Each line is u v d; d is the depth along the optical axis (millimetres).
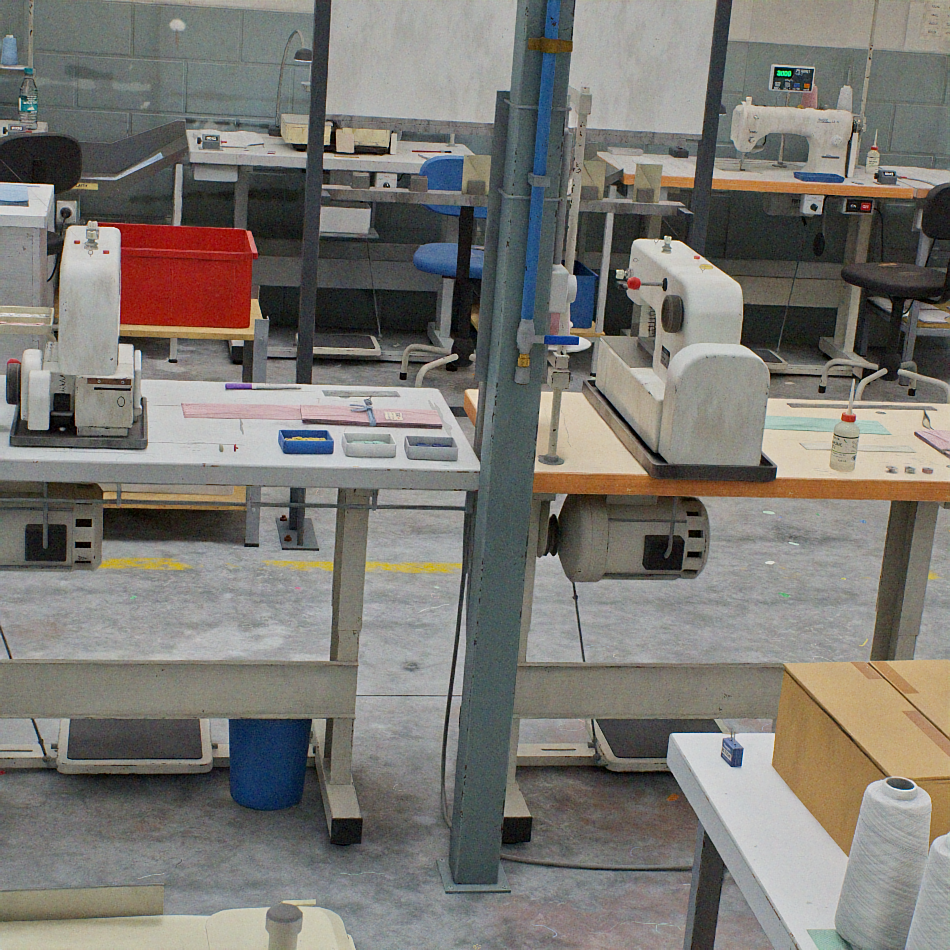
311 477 3349
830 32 7649
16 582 4807
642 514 3596
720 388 3396
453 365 7131
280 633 4619
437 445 3472
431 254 6643
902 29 7695
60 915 1233
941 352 8079
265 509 5487
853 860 1894
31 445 3325
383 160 6867
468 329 6773
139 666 3579
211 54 7298
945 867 1764
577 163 3315
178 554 5084
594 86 5082
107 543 5123
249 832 3668
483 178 5206
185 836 3634
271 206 7507
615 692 3752
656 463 3412
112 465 3285
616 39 5054
